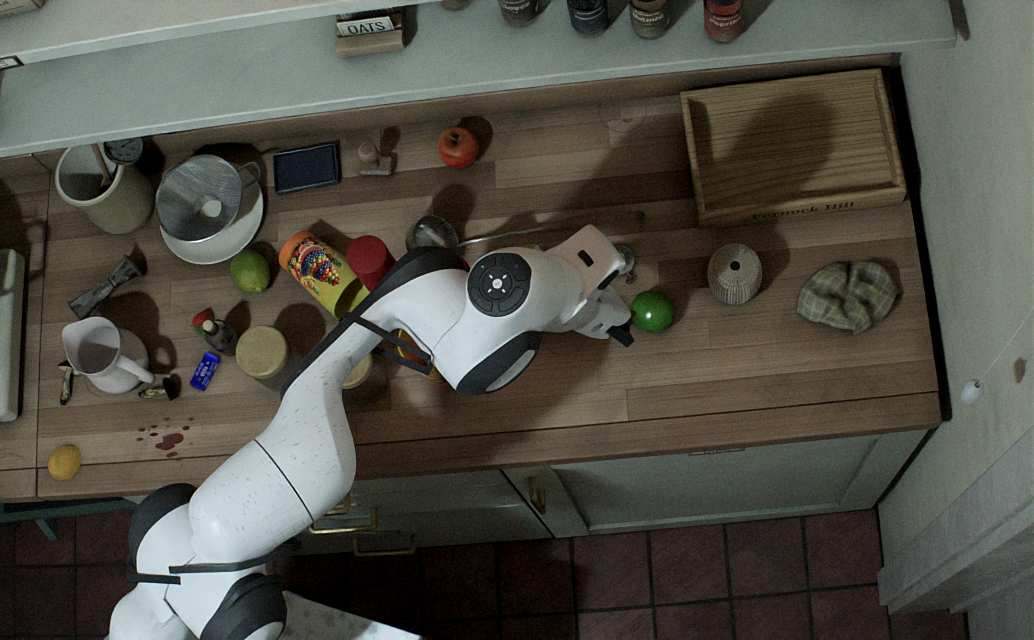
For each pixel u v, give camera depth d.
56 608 2.842
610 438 1.895
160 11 1.297
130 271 2.019
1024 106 1.334
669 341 1.926
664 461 2.053
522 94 2.001
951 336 1.835
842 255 1.932
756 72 1.975
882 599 2.600
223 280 2.035
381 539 2.576
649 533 2.748
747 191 1.969
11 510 2.648
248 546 1.396
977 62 1.513
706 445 1.877
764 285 1.933
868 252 1.929
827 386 1.880
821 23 1.538
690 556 2.722
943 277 1.853
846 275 1.889
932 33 1.518
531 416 1.918
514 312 1.432
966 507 1.732
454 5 1.581
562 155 2.028
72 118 1.621
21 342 2.047
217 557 1.410
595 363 1.929
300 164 2.062
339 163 2.068
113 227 2.032
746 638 2.660
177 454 1.963
